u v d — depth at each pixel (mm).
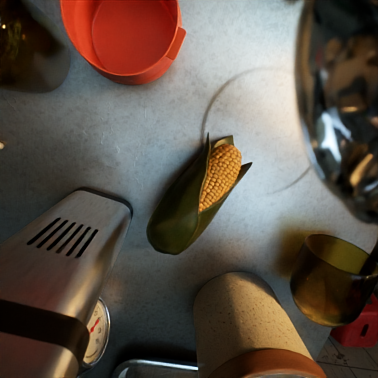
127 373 354
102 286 180
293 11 234
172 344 344
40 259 144
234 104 255
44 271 137
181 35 179
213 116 258
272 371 187
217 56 241
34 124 251
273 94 254
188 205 222
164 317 330
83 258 159
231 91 251
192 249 302
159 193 279
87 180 270
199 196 219
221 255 307
